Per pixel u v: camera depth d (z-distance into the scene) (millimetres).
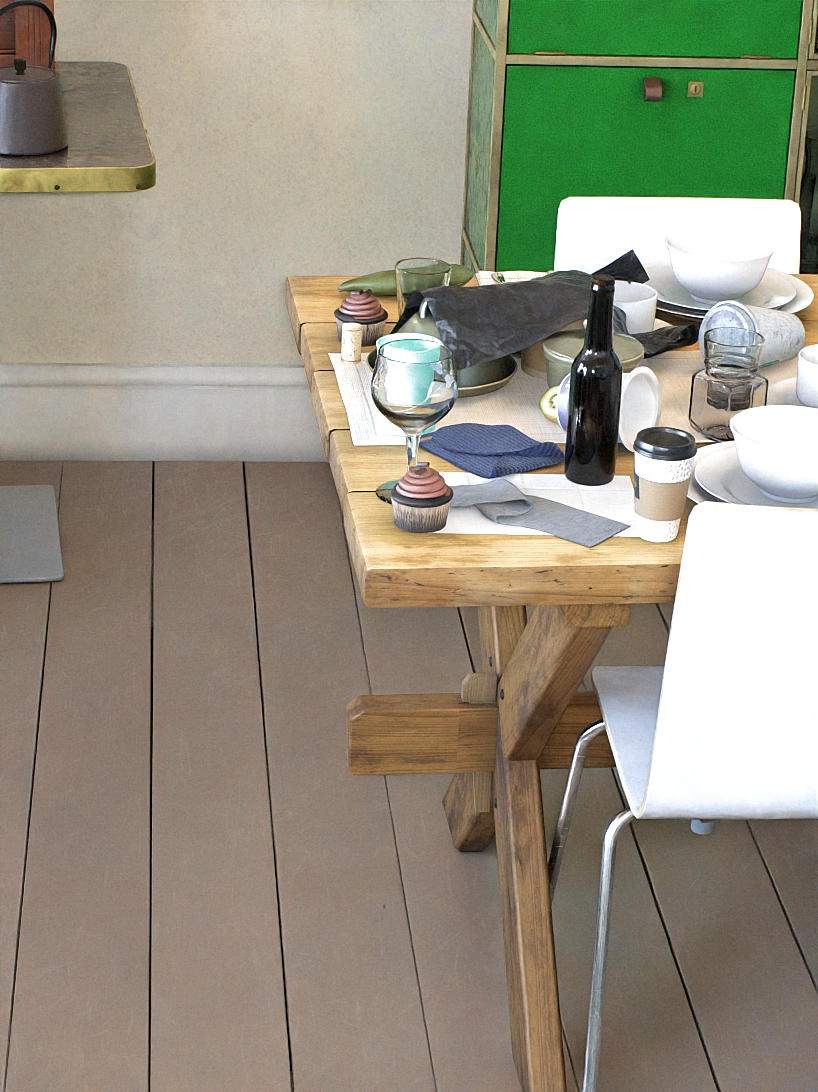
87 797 3675
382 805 3686
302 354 3257
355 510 2718
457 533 2671
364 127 4658
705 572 2601
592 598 2627
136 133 4111
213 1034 3151
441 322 3017
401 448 2887
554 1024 3040
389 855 3559
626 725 2962
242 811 3655
